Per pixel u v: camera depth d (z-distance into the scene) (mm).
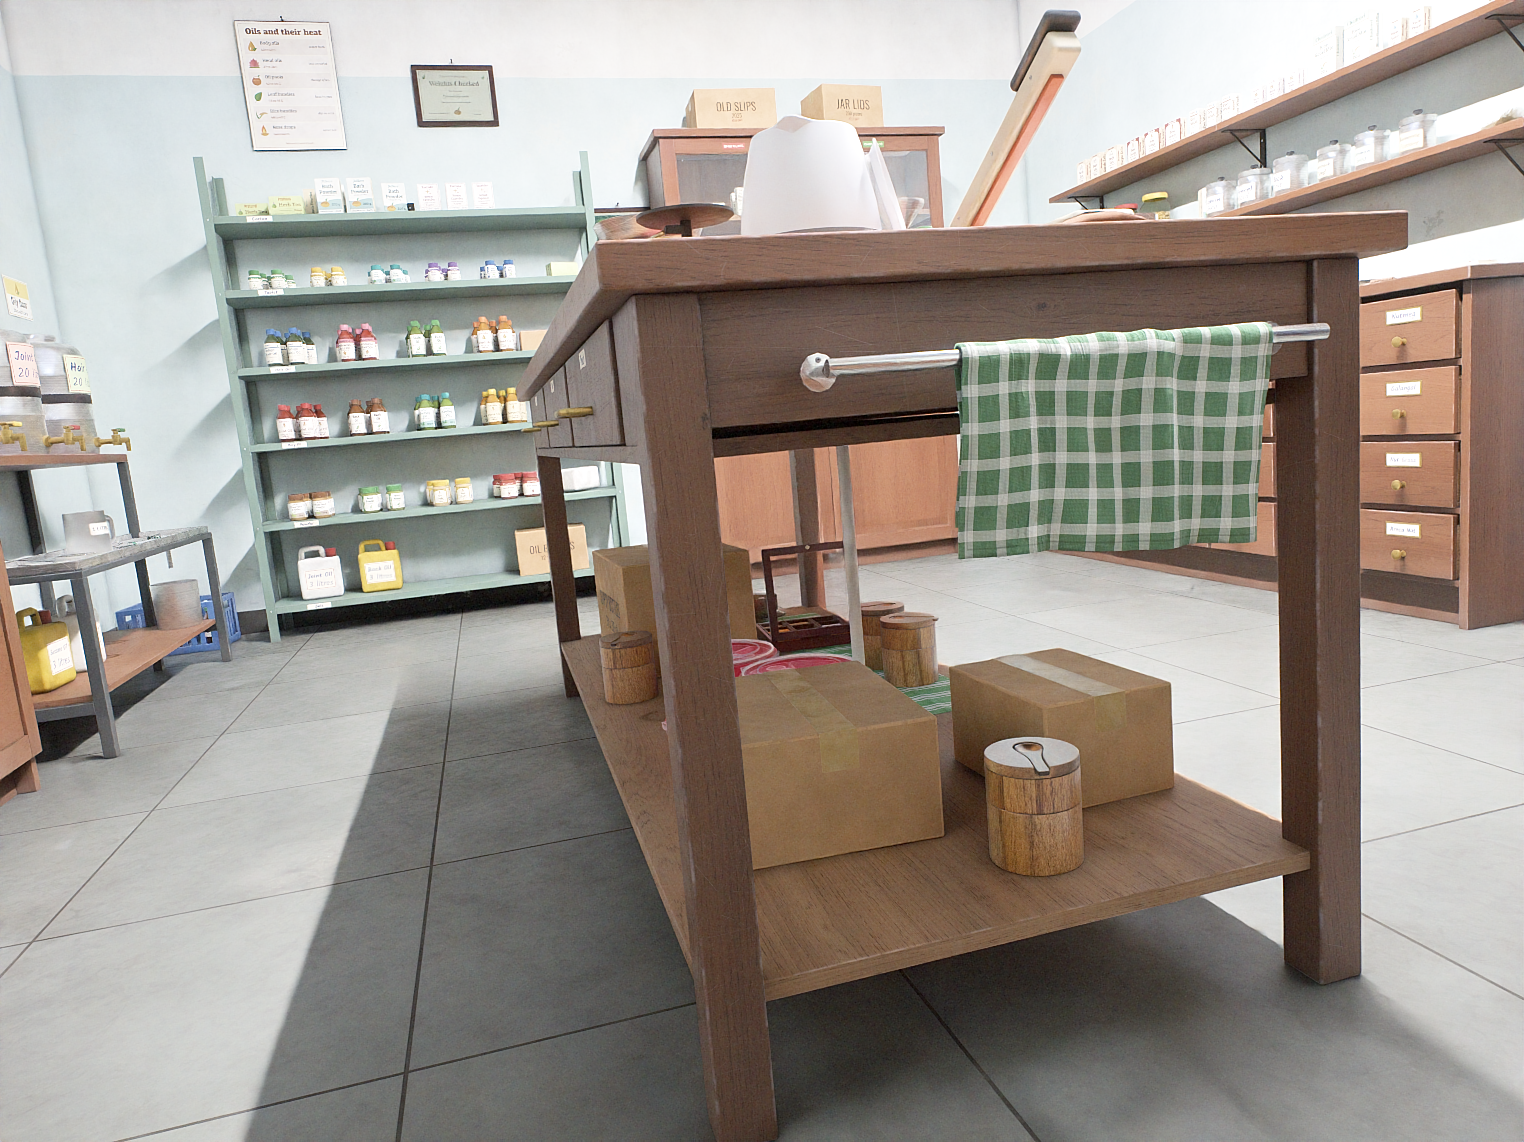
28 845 2000
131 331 4109
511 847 1775
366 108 4251
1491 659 2373
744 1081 973
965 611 3475
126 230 4064
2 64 3817
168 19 4020
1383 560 2858
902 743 1250
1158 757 1355
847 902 1129
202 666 3709
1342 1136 930
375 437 4113
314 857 1809
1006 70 5013
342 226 4098
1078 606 3391
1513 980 1141
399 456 4444
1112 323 999
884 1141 976
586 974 1330
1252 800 1695
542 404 2122
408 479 4465
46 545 3667
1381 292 2744
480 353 4187
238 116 4125
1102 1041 1098
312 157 4216
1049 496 876
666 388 876
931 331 948
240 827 1995
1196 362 905
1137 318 1006
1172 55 3989
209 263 4157
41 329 3862
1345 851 1147
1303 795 1152
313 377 4313
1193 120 3714
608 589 2396
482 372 4499
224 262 4172
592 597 4519
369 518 4142
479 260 4442
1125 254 950
